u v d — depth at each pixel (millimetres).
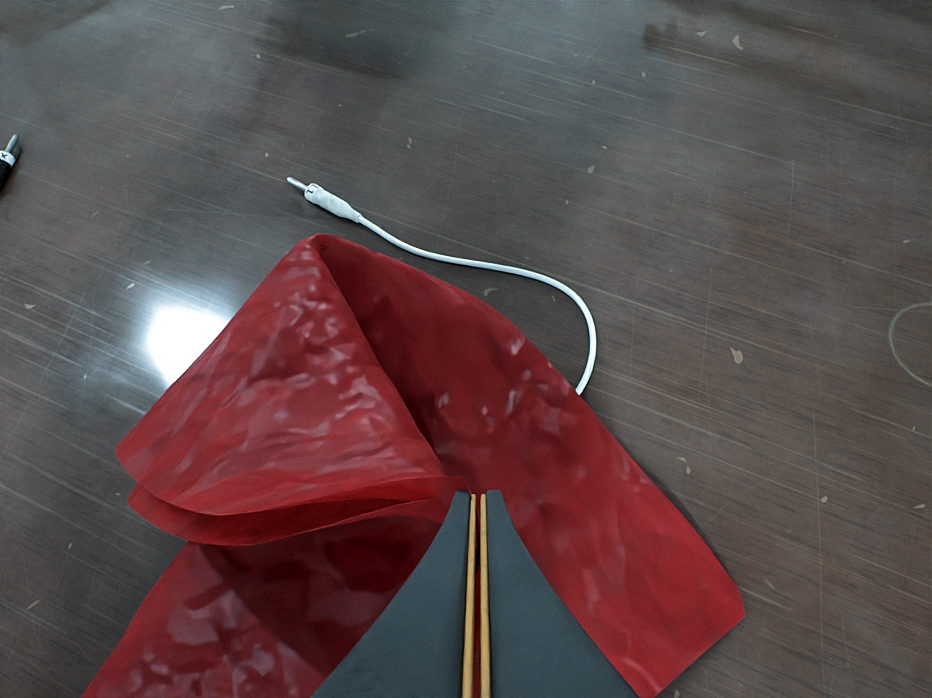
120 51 488
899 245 384
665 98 443
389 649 89
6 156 436
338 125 445
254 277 394
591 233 397
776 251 386
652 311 372
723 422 341
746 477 328
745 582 307
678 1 485
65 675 302
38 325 386
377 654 88
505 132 436
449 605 100
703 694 287
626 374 356
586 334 367
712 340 362
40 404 363
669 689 289
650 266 385
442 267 391
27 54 491
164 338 378
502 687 82
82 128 455
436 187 418
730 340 362
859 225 391
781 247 387
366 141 438
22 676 303
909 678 286
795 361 354
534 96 449
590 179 415
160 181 431
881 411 340
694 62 456
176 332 380
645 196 408
